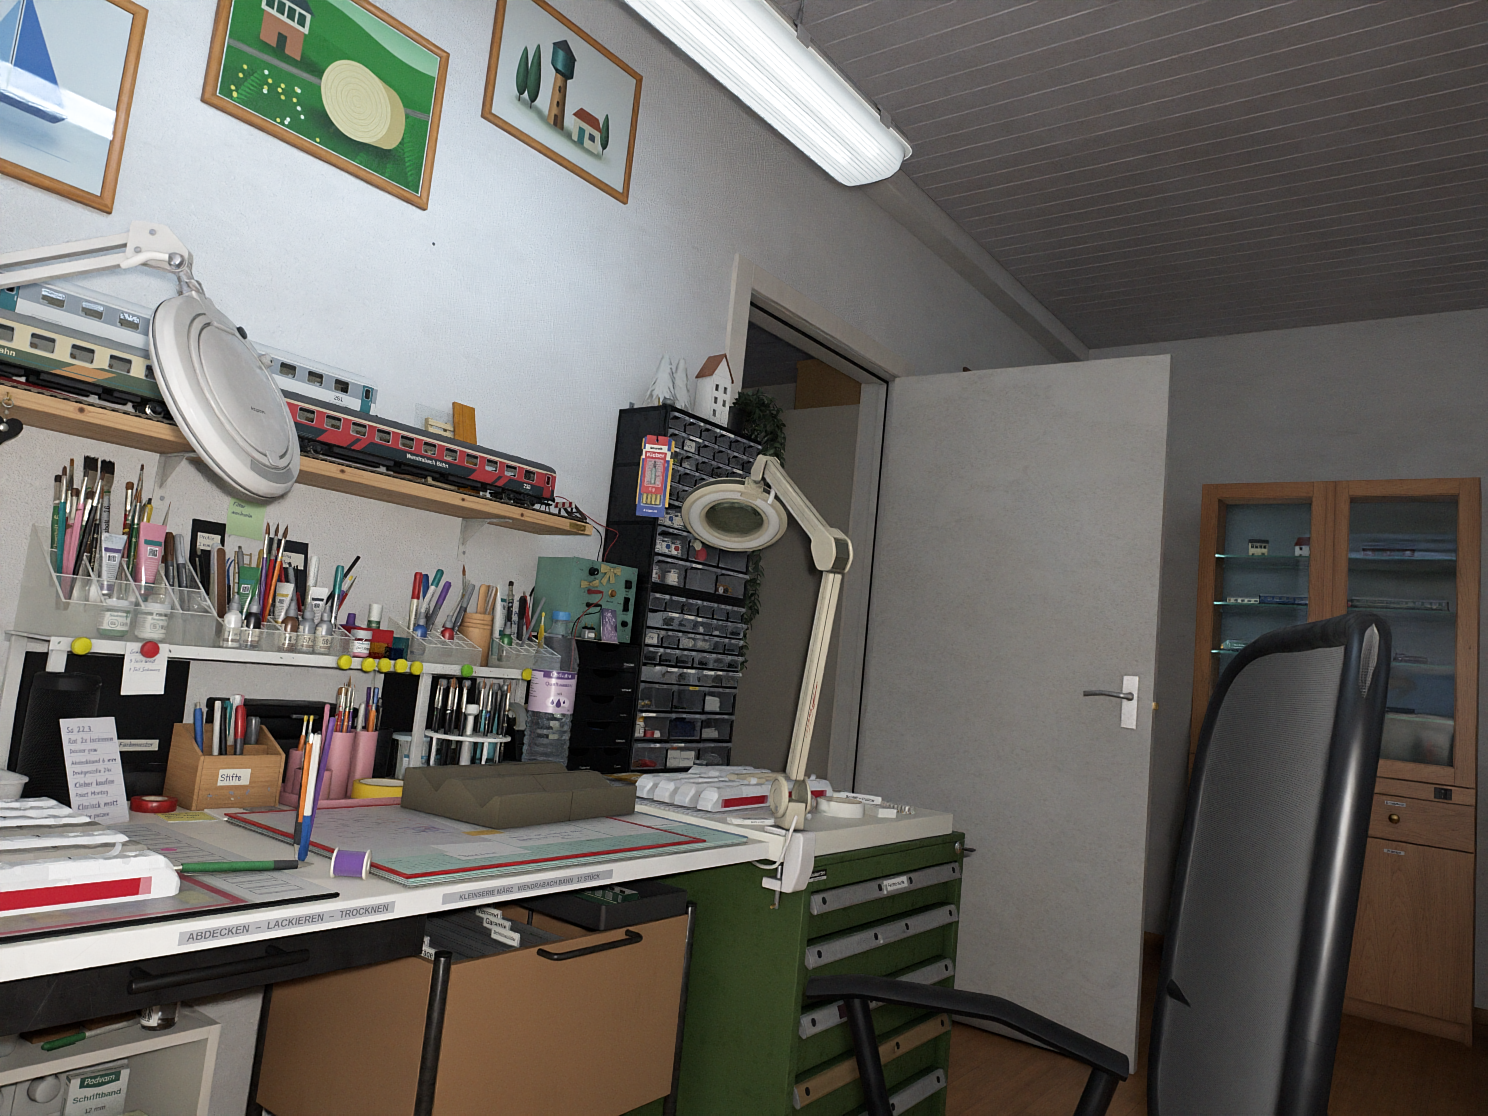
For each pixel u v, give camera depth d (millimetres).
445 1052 1296
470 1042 1328
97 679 1286
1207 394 4473
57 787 1243
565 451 2278
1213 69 2619
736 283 2750
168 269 1125
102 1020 1366
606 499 2383
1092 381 3100
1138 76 2679
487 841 1330
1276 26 2432
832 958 1687
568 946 1466
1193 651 4346
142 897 936
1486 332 3897
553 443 2249
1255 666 940
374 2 1883
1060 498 3101
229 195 1673
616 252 2402
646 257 2486
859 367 3394
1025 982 2943
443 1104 1294
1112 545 2991
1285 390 4288
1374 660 619
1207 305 4148
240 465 1061
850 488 3735
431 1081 1275
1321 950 583
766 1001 1641
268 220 1726
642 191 2472
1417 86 2605
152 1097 1476
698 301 2648
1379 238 3434
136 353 1413
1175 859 4264
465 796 1453
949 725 3192
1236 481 4348
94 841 1000
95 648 1356
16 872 858
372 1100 1328
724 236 2733
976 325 4040
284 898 988
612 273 2392
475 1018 1334
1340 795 595
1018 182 3302
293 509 1767
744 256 2805
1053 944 2915
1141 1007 3390
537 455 2212
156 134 1582
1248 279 3862
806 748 1612
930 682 3249
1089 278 3999
